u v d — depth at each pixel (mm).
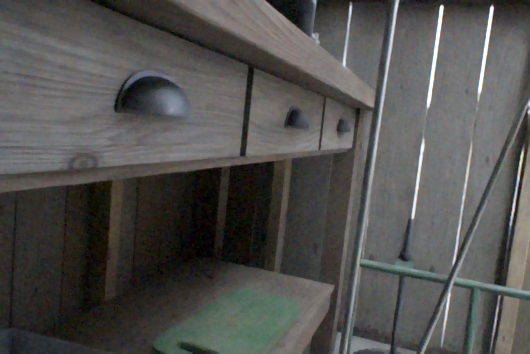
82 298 1266
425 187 1563
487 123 1486
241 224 1806
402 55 1562
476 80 1489
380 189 1615
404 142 1577
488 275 1513
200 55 474
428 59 1535
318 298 1340
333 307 1475
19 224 1036
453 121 1520
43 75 292
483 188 1502
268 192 1759
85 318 1060
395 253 1611
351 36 1616
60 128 311
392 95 1581
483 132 1492
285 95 748
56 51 299
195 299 1237
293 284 1435
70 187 1169
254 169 1773
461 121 1512
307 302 1300
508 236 1486
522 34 1437
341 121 1186
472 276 1530
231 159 615
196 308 1180
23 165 287
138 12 362
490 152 1488
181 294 1261
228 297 1186
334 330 1498
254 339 974
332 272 1469
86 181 361
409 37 1551
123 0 327
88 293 1265
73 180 348
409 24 1548
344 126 1176
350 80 957
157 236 1583
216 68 511
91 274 1258
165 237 1633
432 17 1522
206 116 504
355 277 373
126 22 360
